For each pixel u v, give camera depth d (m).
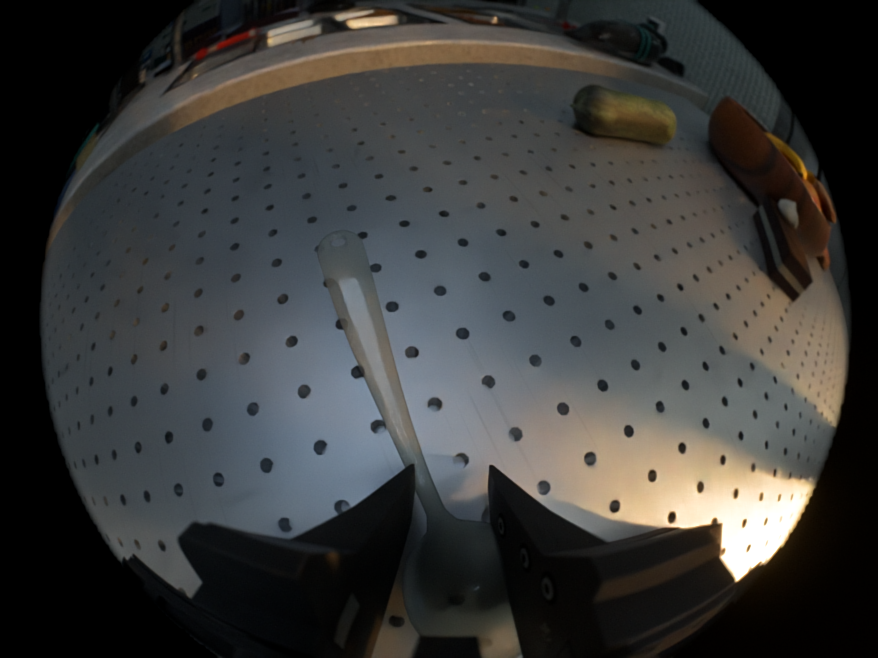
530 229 0.191
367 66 0.368
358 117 0.251
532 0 1.065
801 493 0.099
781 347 0.168
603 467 0.123
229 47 0.486
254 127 0.242
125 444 0.101
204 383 0.126
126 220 0.177
